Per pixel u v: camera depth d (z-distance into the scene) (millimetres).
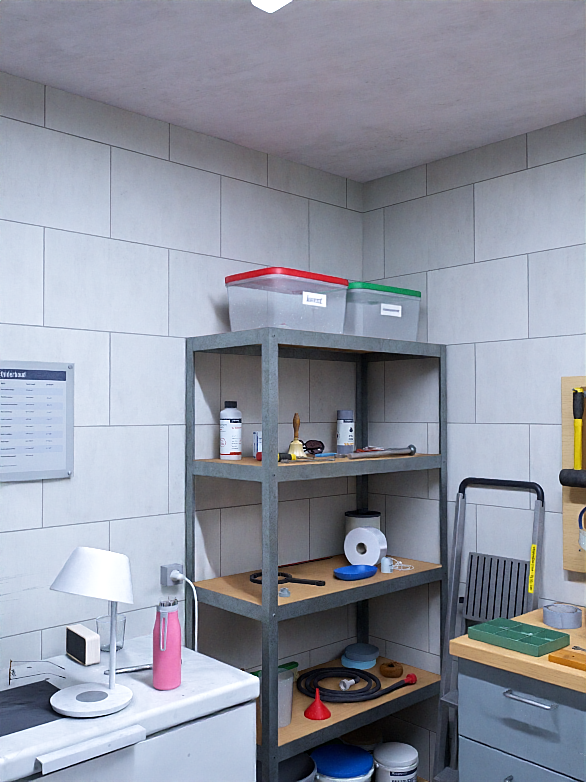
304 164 2951
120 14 1836
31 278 2191
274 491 2227
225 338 2386
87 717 1683
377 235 3124
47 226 2227
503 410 2670
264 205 2812
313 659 2943
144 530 2434
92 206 2328
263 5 1668
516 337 2636
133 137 2433
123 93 2291
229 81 2209
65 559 2247
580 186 2469
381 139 2682
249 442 2741
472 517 2759
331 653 3012
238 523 2699
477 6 1802
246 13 1832
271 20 1865
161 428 2485
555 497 2518
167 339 2507
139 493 2424
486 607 2641
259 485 2770
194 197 2593
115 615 1818
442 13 1833
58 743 1565
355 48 2009
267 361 2228
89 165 2324
